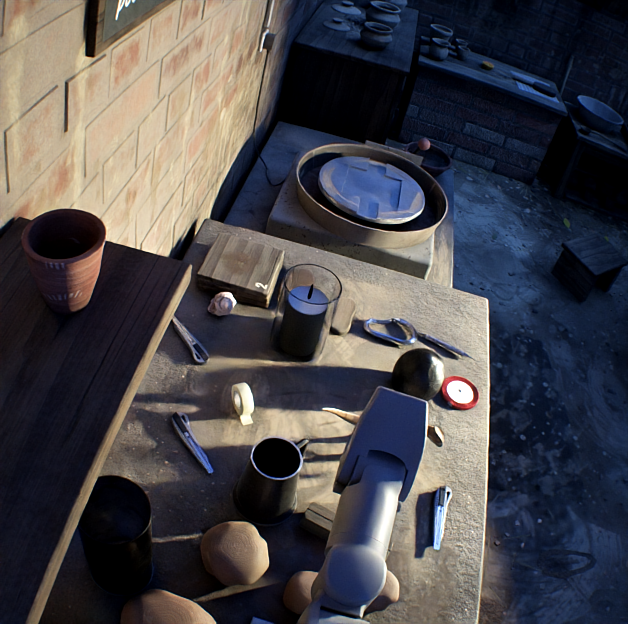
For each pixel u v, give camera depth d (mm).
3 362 479
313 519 973
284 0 1704
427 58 3307
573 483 2129
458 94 3365
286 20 1869
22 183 603
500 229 3208
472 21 3499
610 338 2776
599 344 2726
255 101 1792
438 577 971
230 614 864
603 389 2519
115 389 488
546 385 2460
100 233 502
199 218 1548
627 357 2706
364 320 1368
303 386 1208
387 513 666
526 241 3187
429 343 1358
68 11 557
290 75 2204
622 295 3054
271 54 1806
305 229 1657
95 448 446
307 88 2228
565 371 2549
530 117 3357
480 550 1020
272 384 1197
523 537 1937
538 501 2053
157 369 1165
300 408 1170
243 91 1590
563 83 3573
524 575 1832
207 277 1306
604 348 2714
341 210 1720
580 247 2898
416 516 1051
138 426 1069
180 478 1016
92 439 451
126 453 1025
